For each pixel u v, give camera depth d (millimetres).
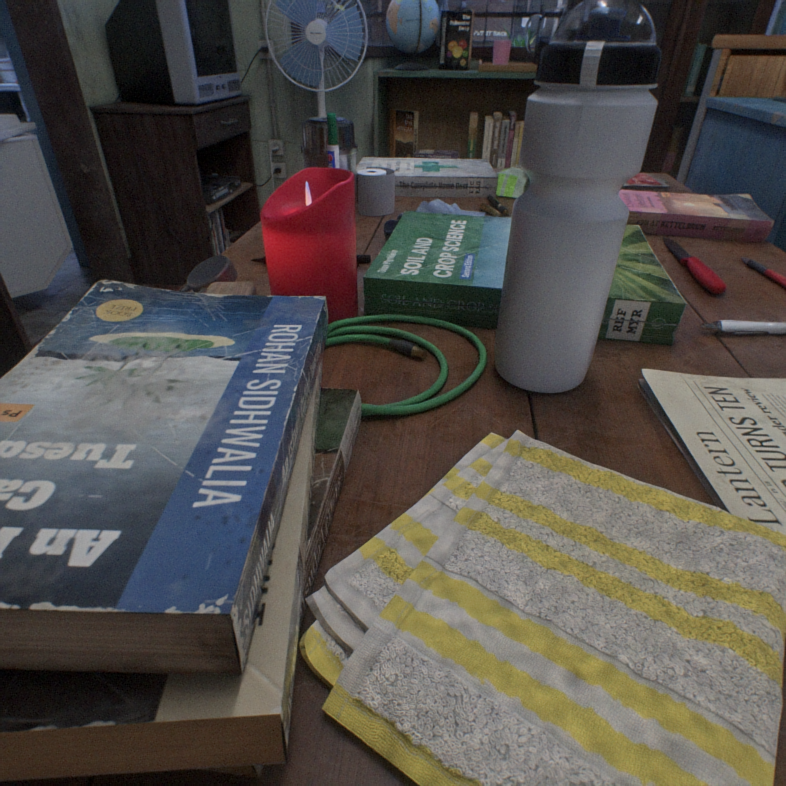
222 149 2697
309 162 794
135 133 2107
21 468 187
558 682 197
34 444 199
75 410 218
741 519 252
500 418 362
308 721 200
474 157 2598
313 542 243
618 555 246
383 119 2452
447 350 442
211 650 148
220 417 215
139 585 148
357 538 274
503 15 2397
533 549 248
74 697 153
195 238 2321
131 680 157
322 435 303
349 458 322
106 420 213
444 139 2571
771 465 314
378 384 398
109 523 167
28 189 1983
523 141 322
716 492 294
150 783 183
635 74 276
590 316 353
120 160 2175
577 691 194
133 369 247
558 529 259
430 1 2117
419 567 239
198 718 148
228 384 236
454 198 878
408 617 218
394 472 316
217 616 142
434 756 181
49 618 143
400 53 2386
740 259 636
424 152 2402
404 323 484
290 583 184
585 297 342
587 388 395
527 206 332
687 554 244
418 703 192
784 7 4099
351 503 295
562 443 340
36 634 146
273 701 151
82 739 149
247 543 161
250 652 164
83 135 2061
